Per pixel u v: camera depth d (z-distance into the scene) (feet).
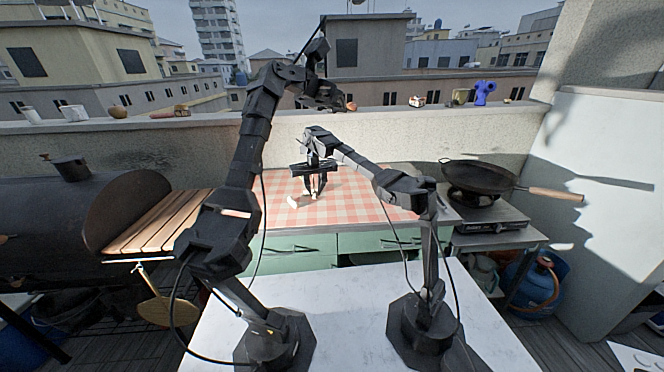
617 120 3.123
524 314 3.982
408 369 1.721
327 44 1.497
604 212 3.326
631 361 2.350
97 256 2.333
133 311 3.434
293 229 2.606
